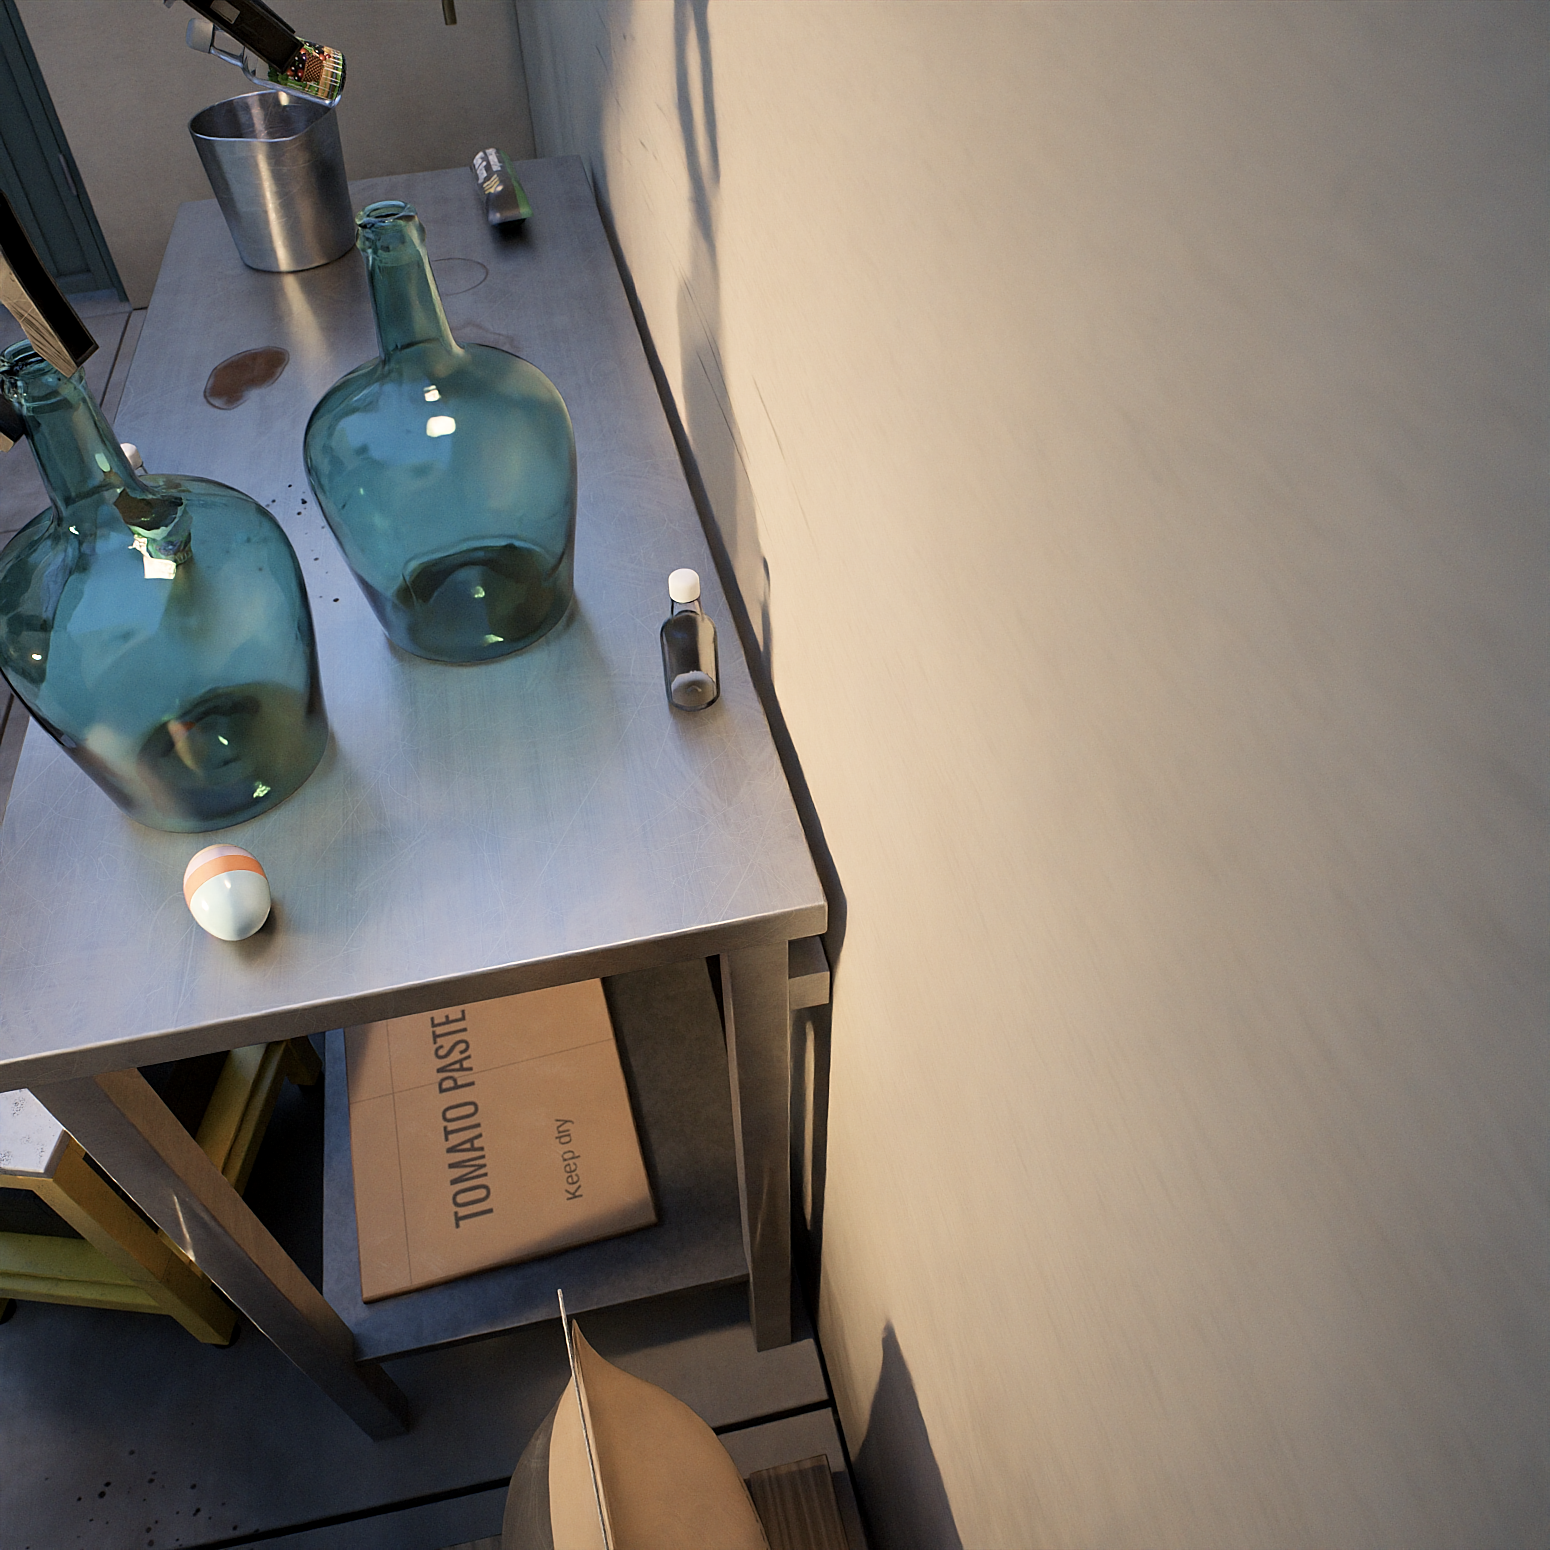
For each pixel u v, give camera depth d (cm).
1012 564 36.5
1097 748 32.8
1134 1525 40.5
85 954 69.6
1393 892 21.2
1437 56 16.5
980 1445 62.4
